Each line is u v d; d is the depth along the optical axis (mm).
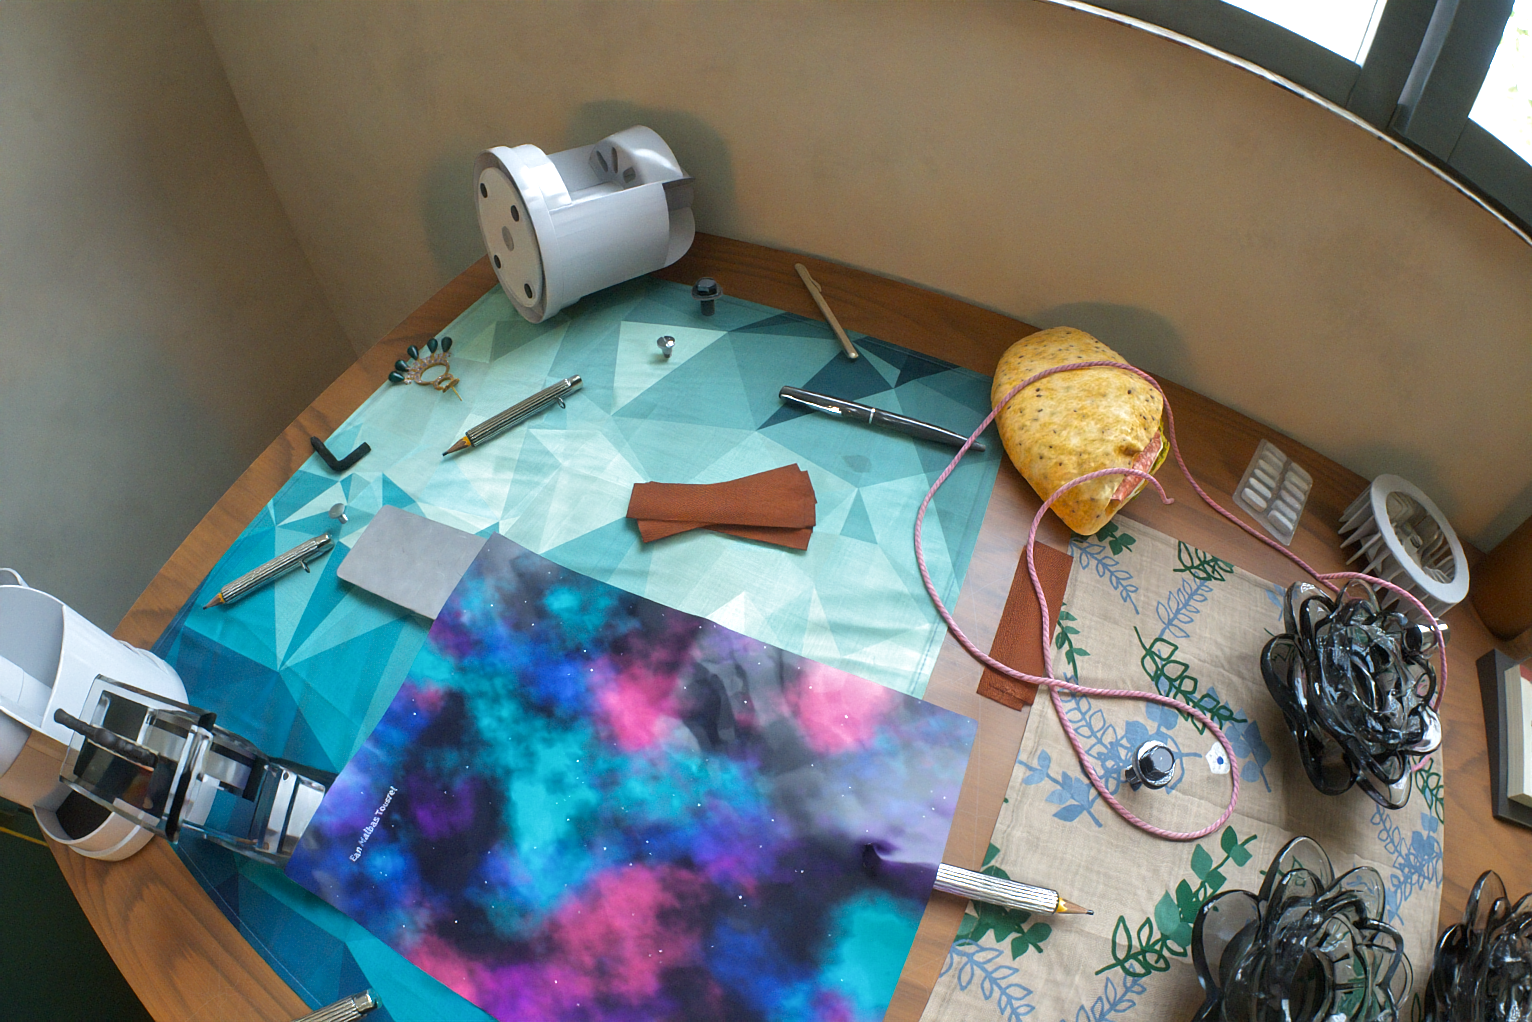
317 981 210
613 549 345
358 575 326
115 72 445
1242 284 350
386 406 420
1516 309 211
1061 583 326
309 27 499
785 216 507
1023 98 338
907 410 404
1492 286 217
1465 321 247
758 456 382
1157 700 283
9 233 413
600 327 460
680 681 298
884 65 364
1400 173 221
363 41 500
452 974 219
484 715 290
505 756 278
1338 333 325
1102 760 269
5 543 542
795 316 463
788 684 299
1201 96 273
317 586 333
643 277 499
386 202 712
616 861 251
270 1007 199
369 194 712
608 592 329
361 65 530
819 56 378
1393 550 284
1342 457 388
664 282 493
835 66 380
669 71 434
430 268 789
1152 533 345
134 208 582
